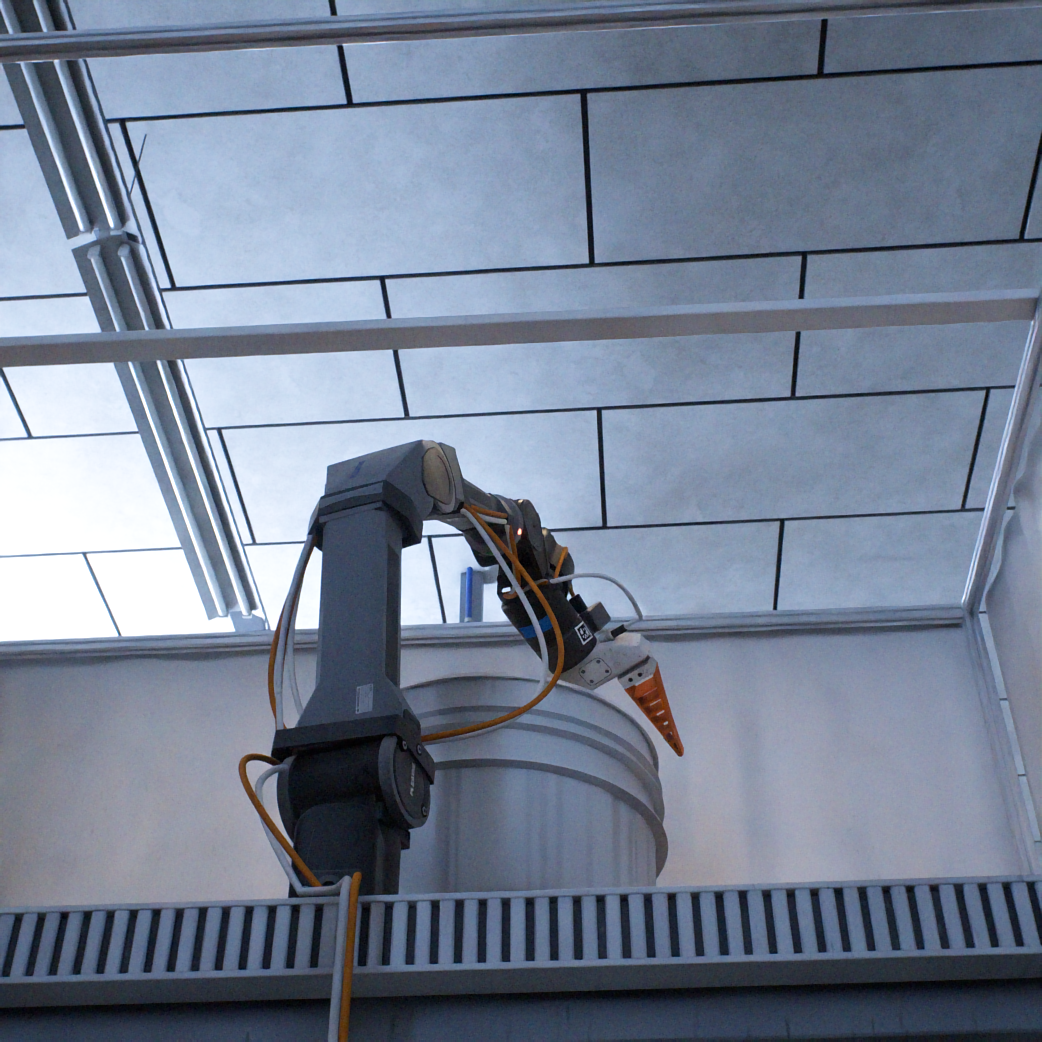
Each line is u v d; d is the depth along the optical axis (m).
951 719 2.065
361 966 0.804
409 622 5.920
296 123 4.215
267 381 4.948
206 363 4.887
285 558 5.625
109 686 2.179
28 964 0.820
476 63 4.075
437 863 1.198
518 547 1.441
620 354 4.867
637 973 0.803
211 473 4.492
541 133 4.243
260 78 4.105
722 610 5.866
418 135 4.246
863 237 4.521
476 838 1.206
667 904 0.818
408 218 4.461
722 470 5.274
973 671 2.095
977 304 1.735
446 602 5.821
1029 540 1.903
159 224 4.473
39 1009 0.842
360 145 4.270
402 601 5.821
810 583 5.745
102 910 0.834
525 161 4.313
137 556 5.613
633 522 5.478
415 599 5.812
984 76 4.114
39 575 5.693
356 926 0.819
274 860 1.991
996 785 1.996
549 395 5.002
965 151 4.295
